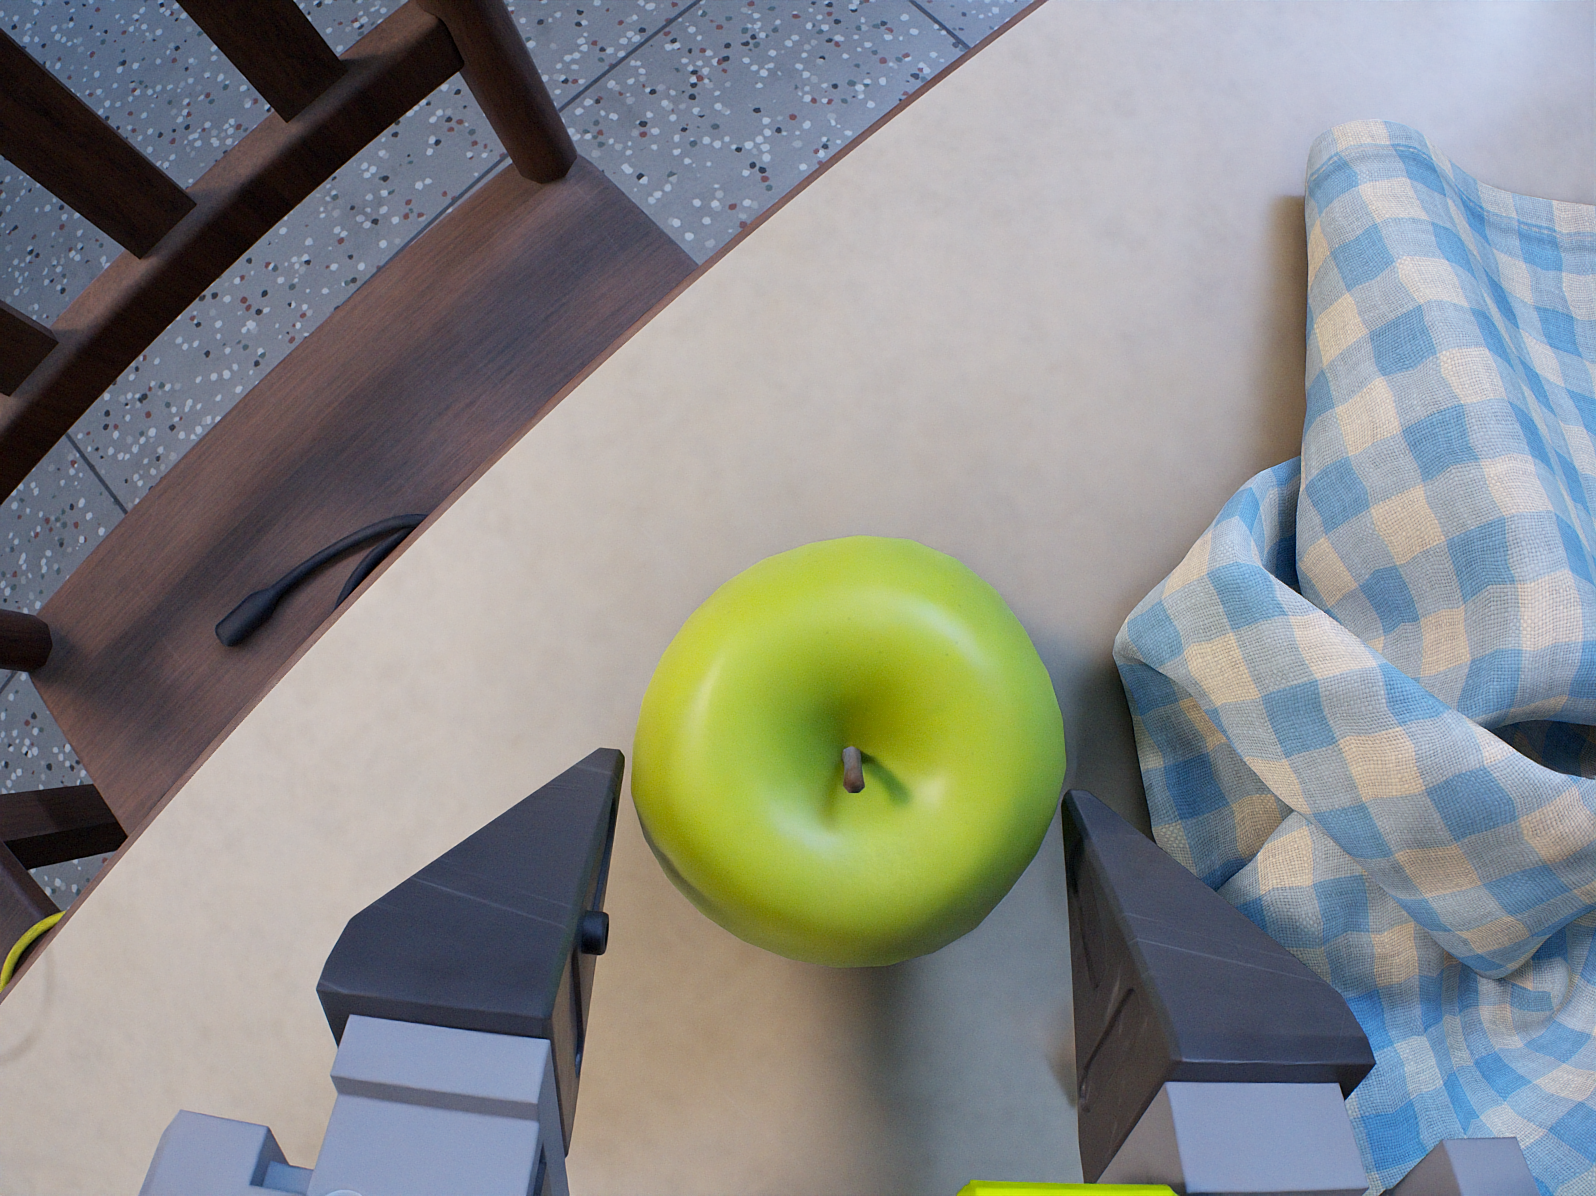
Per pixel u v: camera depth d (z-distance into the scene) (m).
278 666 0.523
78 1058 0.212
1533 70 0.189
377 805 0.206
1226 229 0.194
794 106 0.931
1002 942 0.201
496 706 0.204
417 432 0.516
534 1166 0.109
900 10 0.922
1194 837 0.189
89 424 0.975
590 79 0.939
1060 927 0.201
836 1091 0.204
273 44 0.338
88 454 0.976
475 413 0.514
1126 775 0.199
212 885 0.208
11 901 0.536
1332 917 0.176
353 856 0.207
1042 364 0.197
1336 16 0.191
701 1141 0.205
